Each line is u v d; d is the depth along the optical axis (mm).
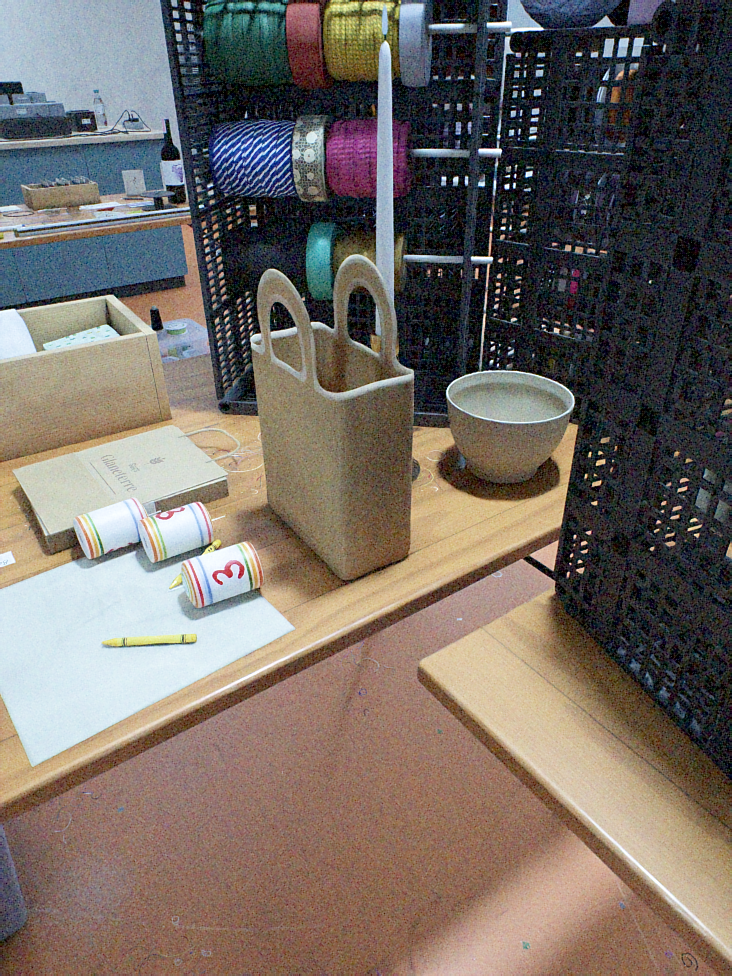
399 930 1149
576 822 508
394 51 848
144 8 5613
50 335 1137
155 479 866
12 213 2628
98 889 1214
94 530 748
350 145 910
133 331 1055
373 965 1105
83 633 673
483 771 1403
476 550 778
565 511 653
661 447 521
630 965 1100
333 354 781
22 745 563
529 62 876
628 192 500
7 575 752
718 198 429
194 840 1288
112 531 758
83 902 1196
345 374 769
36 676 626
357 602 706
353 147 911
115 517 762
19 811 533
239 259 1014
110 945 1136
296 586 729
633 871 472
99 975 1099
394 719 1518
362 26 836
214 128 948
